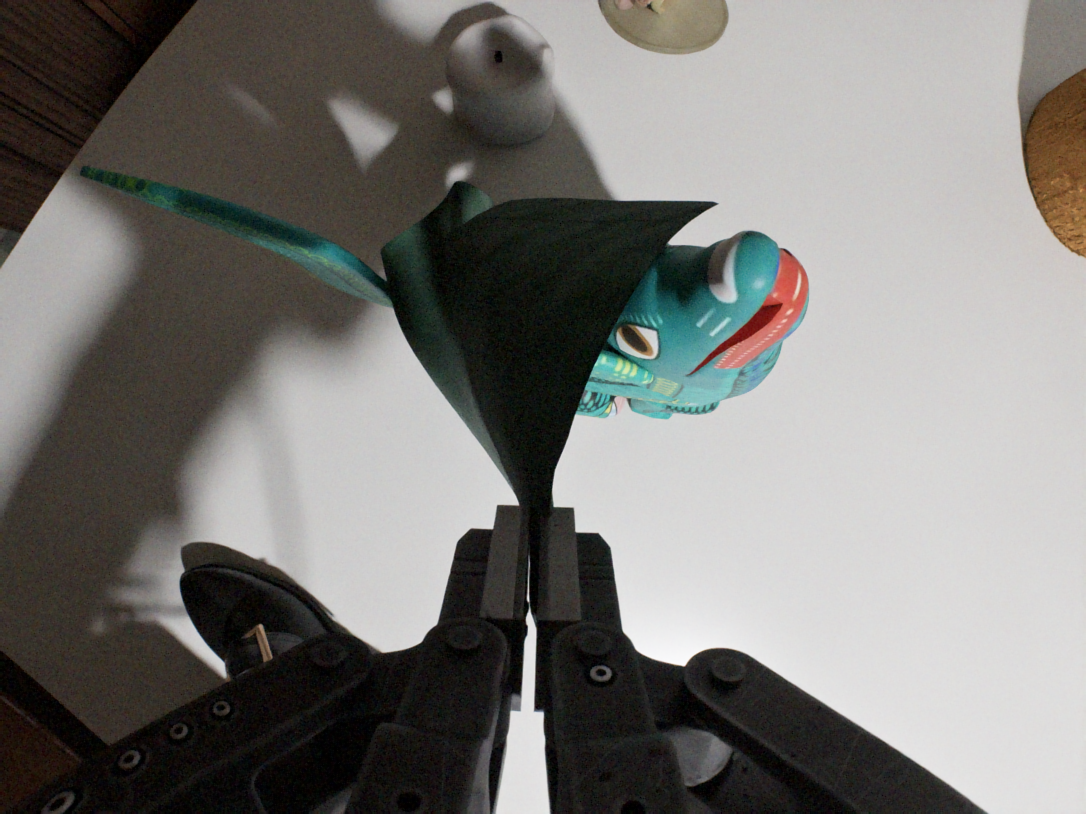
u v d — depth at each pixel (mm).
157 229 418
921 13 414
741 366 156
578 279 153
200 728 59
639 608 403
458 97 368
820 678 398
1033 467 400
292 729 63
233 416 412
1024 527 399
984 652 396
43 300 419
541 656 90
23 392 416
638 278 143
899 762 57
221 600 370
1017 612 396
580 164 413
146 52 606
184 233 417
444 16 420
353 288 291
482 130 398
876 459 403
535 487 121
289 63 421
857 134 411
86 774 51
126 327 416
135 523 411
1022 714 393
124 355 415
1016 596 397
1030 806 390
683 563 403
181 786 51
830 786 55
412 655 83
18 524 413
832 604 400
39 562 411
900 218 409
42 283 419
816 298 408
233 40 423
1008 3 414
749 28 416
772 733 64
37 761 923
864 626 399
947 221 408
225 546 409
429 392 410
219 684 405
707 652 79
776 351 169
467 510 407
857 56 414
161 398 413
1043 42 412
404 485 408
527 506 119
